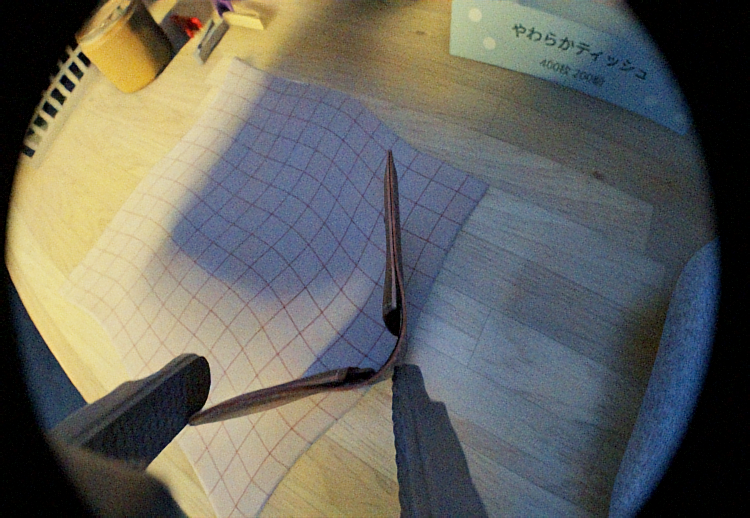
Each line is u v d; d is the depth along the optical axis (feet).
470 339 0.697
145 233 0.944
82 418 0.264
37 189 1.159
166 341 0.821
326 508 0.642
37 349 4.312
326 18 1.104
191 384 0.423
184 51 1.209
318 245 0.826
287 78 1.037
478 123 0.858
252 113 1.006
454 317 0.717
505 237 0.751
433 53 0.963
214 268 0.859
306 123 0.956
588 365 0.636
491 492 0.600
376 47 1.012
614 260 0.689
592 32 0.673
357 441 0.674
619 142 0.771
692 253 0.654
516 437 0.622
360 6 1.094
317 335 0.754
